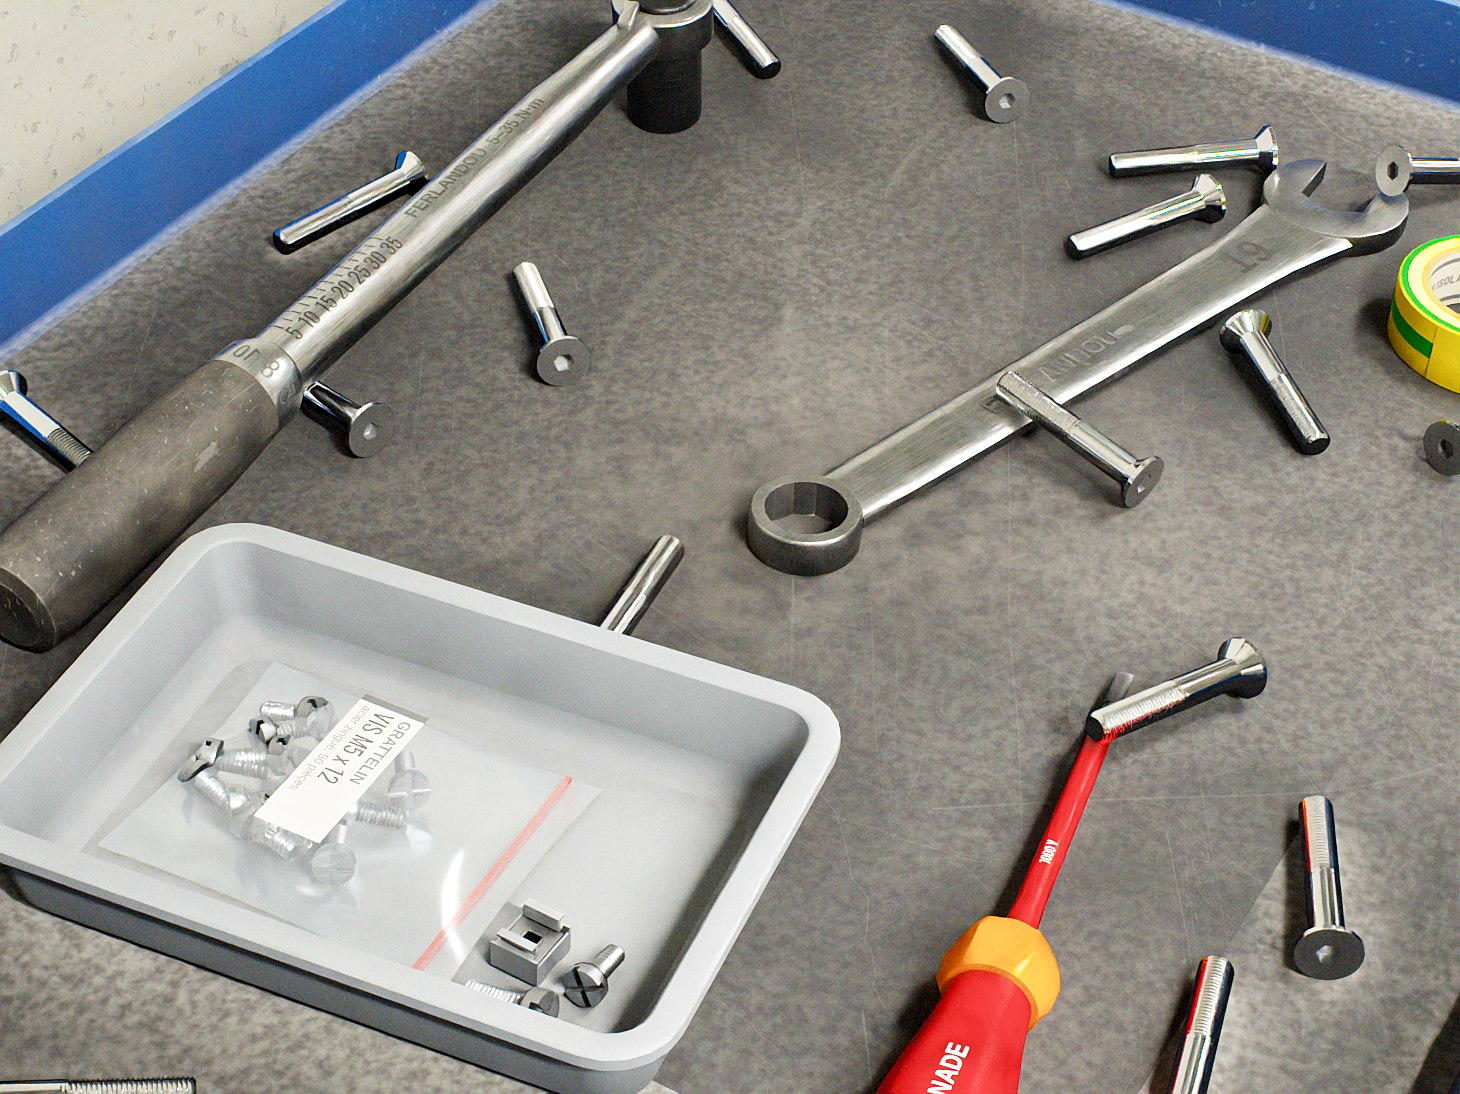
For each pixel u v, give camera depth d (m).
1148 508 0.744
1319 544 0.735
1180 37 0.937
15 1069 0.587
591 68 0.828
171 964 0.611
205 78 1.015
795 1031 0.602
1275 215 0.843
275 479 0.740
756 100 0.896
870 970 0.616
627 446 0.757
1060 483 0.751
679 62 0.862
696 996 0.570
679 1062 0.595
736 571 0.718
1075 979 0.616
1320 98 0.910
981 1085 0.560
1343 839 0.652
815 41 0.927
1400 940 0.629
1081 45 0.931
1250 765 0.670
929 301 0.814
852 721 0.677
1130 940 0.626
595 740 0.661
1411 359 0.795
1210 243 0.843
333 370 0.778
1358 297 0.823
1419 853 0.650
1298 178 0.858
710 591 0.712
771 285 0.817
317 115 0.878
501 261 0.822
